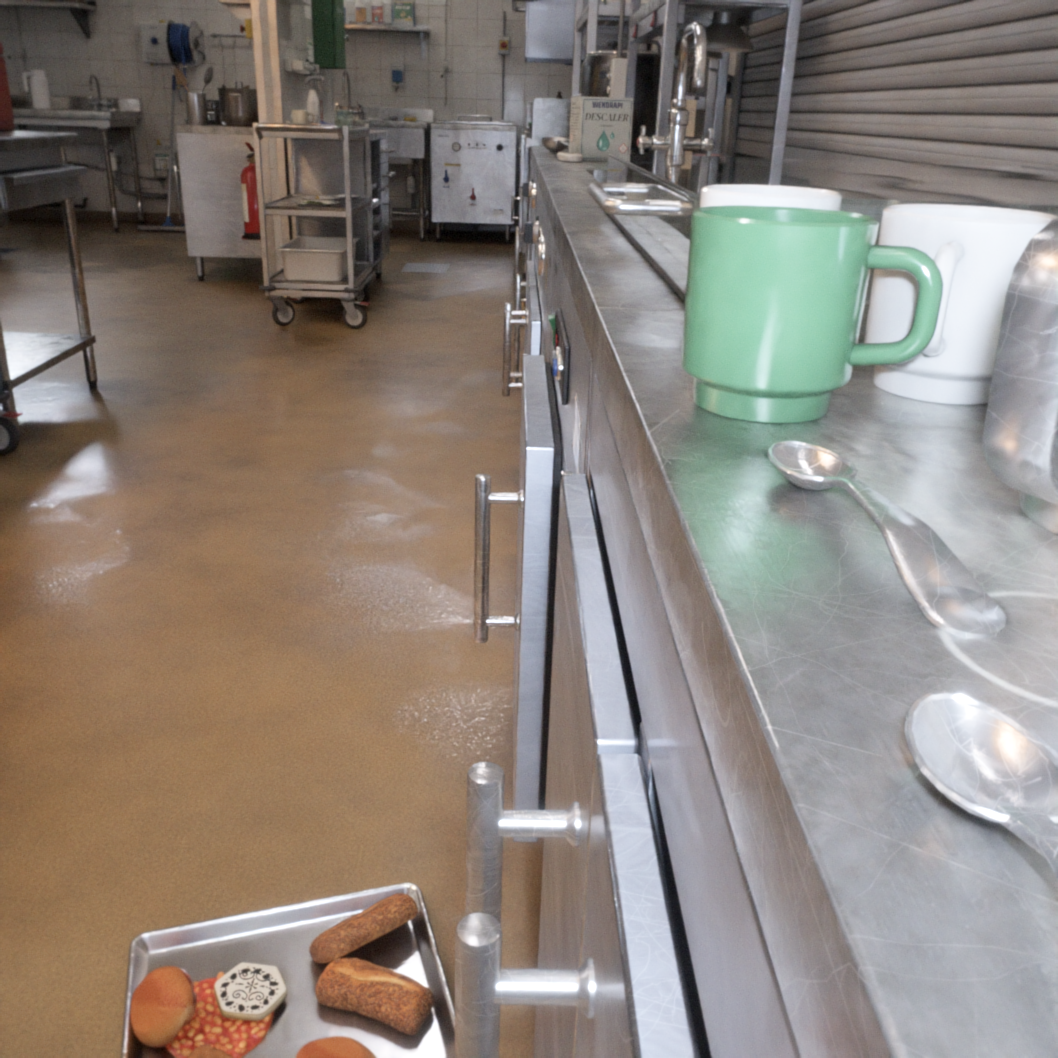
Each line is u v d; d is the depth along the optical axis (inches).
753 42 127.44
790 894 7.79
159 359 165.53
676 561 13.34
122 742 67.23
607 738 16.17
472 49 322.54
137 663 76.65
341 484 114.00
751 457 15.57
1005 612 10.89
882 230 18.95
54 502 106.27
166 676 75.06
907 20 77.19
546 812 18.85
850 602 11.00
